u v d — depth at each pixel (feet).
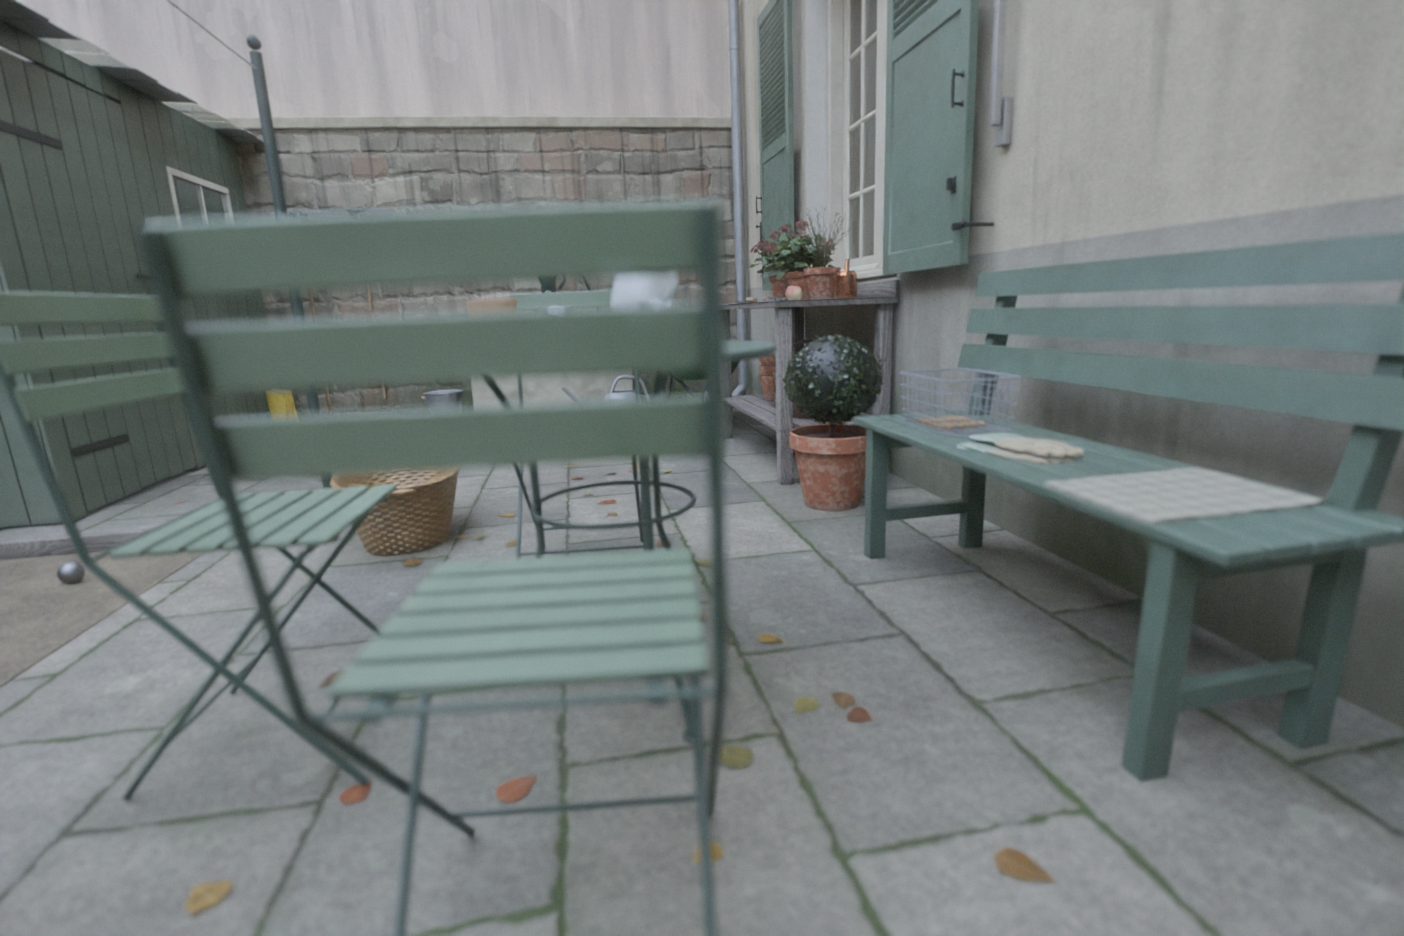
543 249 1.544
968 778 3.725
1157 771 3.626
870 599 6.059
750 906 2.977
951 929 2.819
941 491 9.057
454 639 2.345
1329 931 2.698
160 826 3.571
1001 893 2.981
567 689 4.795
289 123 15.549
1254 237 4.587
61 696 4.908
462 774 3.929
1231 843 3.178
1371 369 3.952
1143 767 3.599
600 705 4.582
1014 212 7.084
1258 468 4.705
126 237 11.225
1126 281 5.060
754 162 16.437
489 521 8.862
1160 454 5.526
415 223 1.504
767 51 13.858
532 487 4.649
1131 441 5.815
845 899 2.992
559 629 2.392
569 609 2.554
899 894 3.004
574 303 7.060
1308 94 4.149
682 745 4.123
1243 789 3.524
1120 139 5.637
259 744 4.272
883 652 5.127
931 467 9.268
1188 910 2.840
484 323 1.597
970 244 7.919
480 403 15.026
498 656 2.258
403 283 1.551
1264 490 3.834
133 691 4.953
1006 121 6.960
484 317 1.592
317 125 15.666
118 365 10.798
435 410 1.675
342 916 2.992
